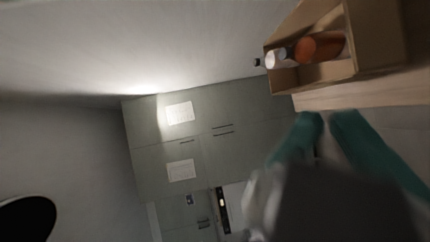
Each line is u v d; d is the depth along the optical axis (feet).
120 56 1.719
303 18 1.205
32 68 1.541
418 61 0.739
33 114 2.568
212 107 4.174
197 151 4.100
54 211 2.478
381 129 2.673
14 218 1.935
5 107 2.188
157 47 1.698
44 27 1.055
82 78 2.080
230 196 4.196
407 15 0.740
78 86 2.340
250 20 1.536
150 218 5.806
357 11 0.700
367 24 0.698
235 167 4.163
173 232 4.756
